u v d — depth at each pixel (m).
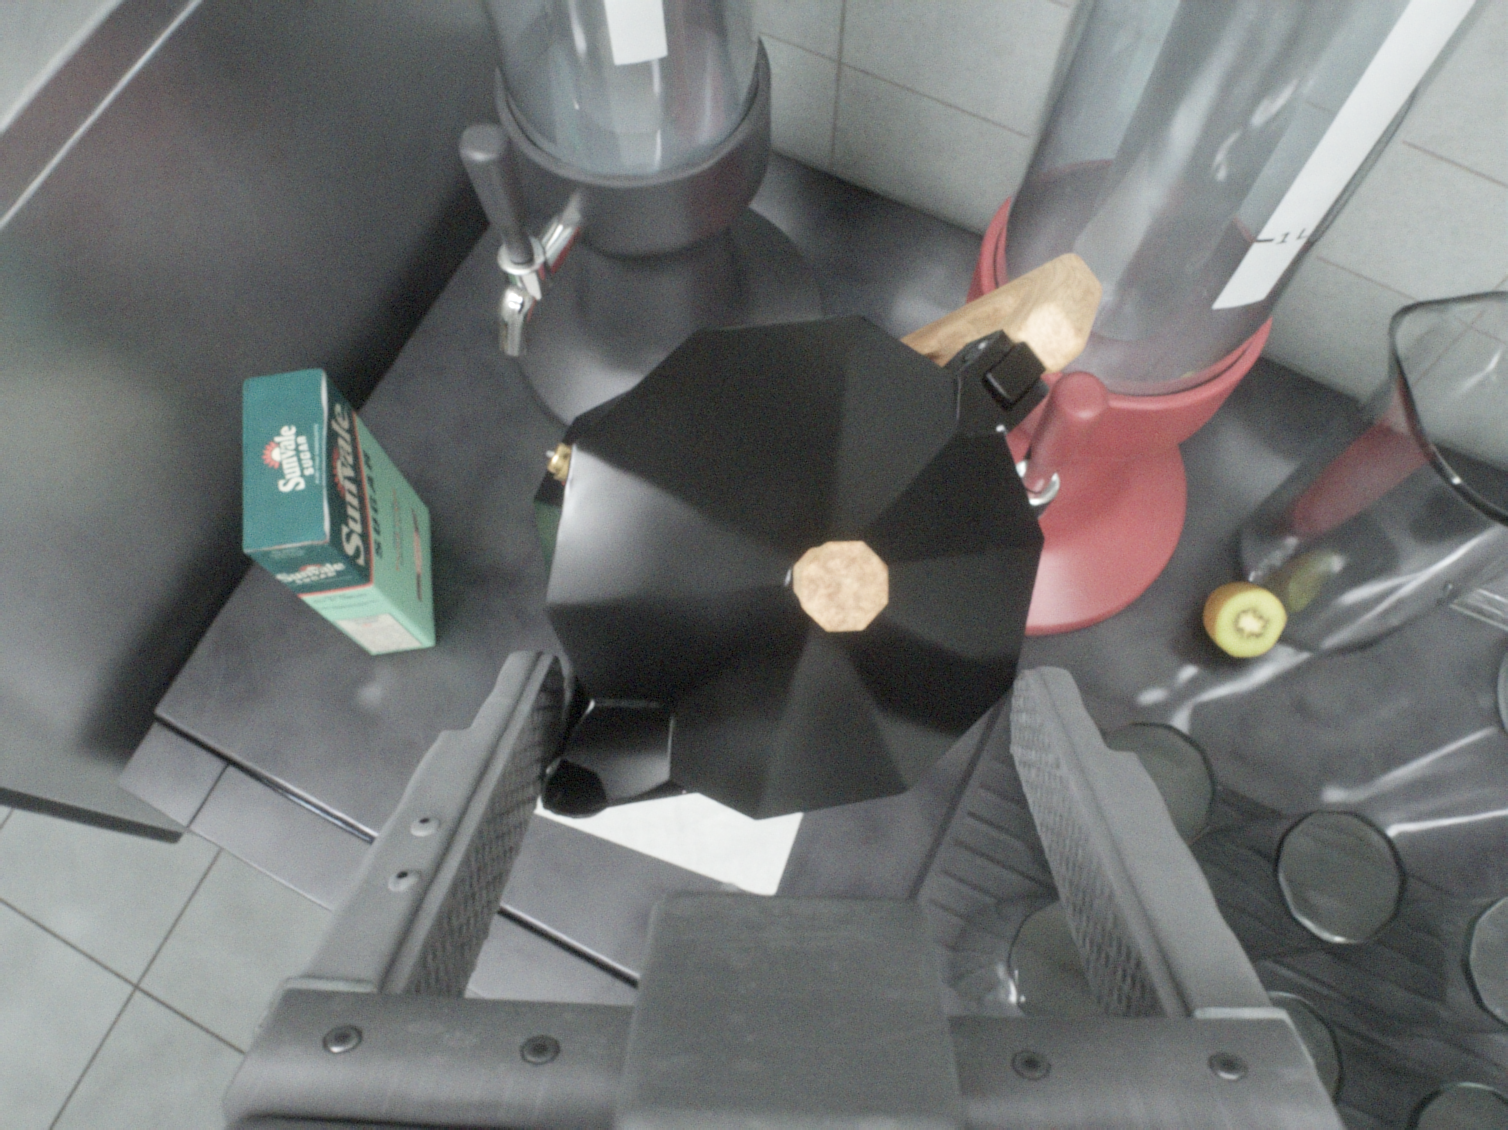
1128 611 0.672
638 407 0.235
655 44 0.435
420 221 0.721
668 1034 0.106
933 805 0.633
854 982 0.114
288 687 0.651
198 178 0.528
